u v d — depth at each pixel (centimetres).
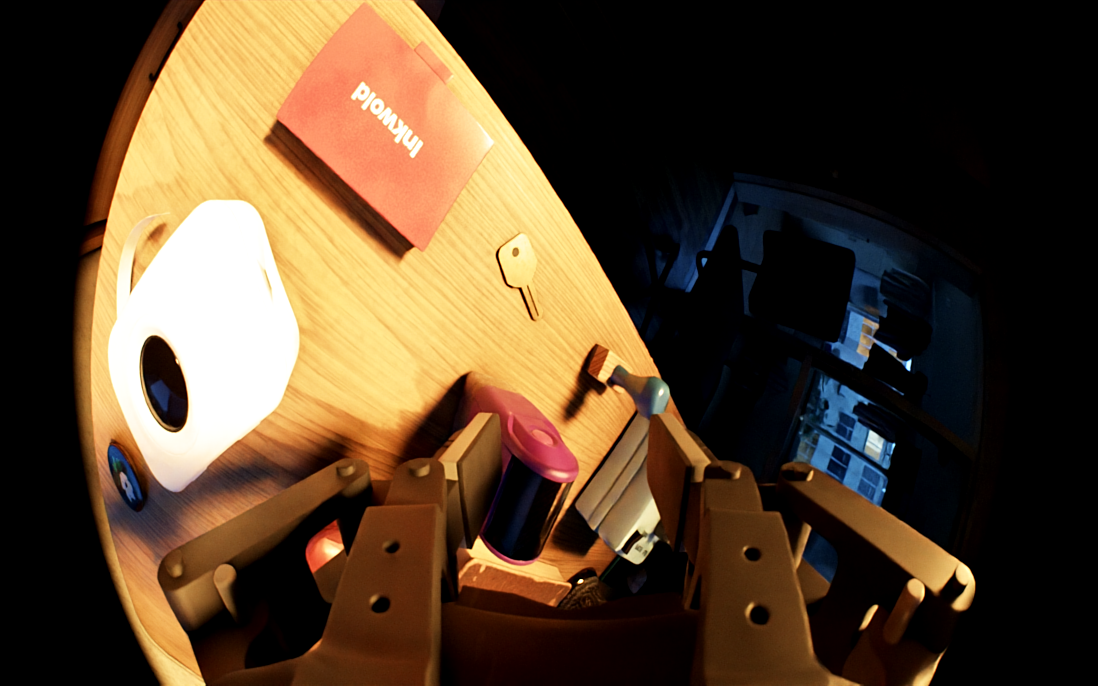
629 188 122.4
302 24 6.9
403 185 11.8
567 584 28.6
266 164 8.5
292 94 7.3
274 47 6.5
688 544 5.8
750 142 150.1
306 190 10.3
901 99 54.1
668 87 119.4
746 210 200.0
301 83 7.4
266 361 8.4
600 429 28.4
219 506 9.3
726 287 98.5
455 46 67.4
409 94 10.6
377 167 10.9
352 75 8.7
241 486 10.5
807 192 133.1
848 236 223.3
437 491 5.3
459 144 12.7
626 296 124.1
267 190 9.0
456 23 64.5
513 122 86.0
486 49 72.6
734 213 192.1
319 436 13.6
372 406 15.3
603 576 40.6
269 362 8.5
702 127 143.2
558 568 32.6
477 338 18.3
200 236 5.3
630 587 46.4
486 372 19.3
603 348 23.6
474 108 14.0
